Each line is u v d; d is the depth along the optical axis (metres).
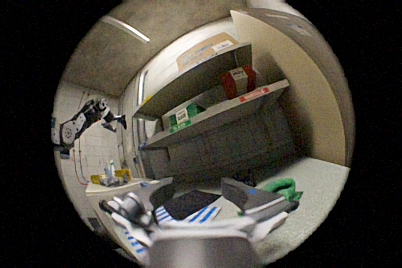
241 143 0.595
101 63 0.702
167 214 0.237
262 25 0.172
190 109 0.476
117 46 0.661
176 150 0.798
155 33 0.841
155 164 0.899
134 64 1.248
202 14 0.690
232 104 0.346
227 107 0.353
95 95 1.098
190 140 0.750
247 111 0.496
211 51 0.434
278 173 0.306
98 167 0.908
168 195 0.093
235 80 0.397
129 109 1.334
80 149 0.611
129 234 0.074
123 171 0.689
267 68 0.422
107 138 1.322
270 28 0.151
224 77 0.418
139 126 0.929
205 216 0.207
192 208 0.271
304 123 0.279
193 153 0.729
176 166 0.783
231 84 0.422
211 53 0.432
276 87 0.277
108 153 1.246
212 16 0.746
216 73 0.555
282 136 0.482
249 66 0.374
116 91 1.591
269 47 0.266
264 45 0.290
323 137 0.147
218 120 0.507
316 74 0.100
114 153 1.384
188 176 0.697
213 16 0.746
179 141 0.768
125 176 0.571
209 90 0.731
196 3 0.437
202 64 0.455
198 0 0.373
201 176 0.654
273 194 0.057
